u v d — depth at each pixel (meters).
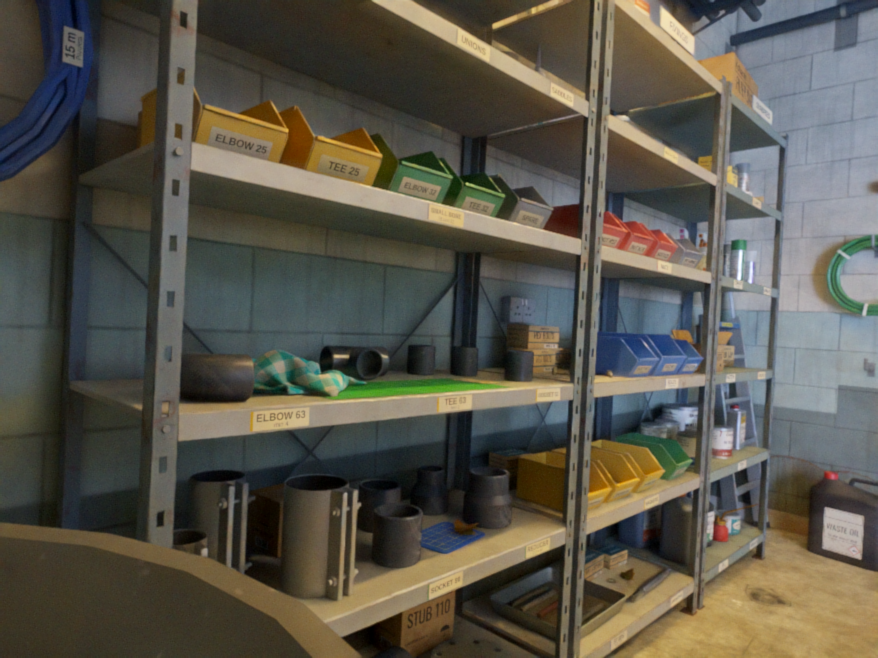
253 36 1.263
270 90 1.404
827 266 3.166
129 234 1.198
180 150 0.815
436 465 1.862
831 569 2.750
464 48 1.215
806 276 3.233
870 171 3.046
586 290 1.591
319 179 0.982
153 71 1.217
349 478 1.621
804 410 3.222
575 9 1.729
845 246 3.029
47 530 0.188
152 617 0.162
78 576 0.175
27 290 1.080
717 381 2.309
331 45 1.287
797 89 3.288
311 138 0.990
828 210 3.170
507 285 2.076
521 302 2.067
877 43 3.041
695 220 3.049
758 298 3.397
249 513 1.355
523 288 2.143
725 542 2.660
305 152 1.002
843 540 2.836
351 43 1.273
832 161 3.163
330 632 0.136
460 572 1.278
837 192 3.144
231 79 1.335
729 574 2.631
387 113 1.659
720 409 3.055
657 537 2.604
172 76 0.808
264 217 1.407
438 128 1.803
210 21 1.207
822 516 2.909
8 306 1.061
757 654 1.979
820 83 3.212
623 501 1.849
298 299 1.483
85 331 1.136
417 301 1.773
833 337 3.138
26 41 1.062
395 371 1.681
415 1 1.715
